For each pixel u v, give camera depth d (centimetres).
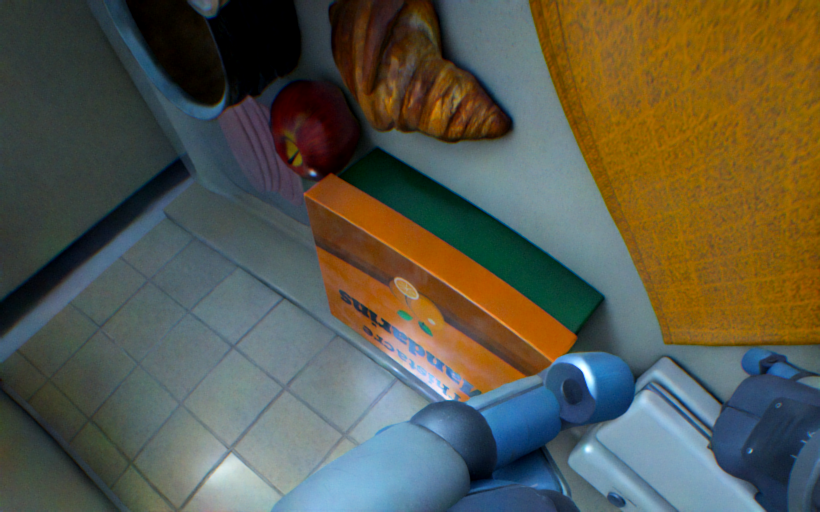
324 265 41.1
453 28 22.3
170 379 54.8
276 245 57.7
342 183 32.2
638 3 16.4
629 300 31.7
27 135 45.8
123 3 26.0
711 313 25.8
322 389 55.7
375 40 21.3
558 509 7.5
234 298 57.4
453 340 38.3
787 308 21.8
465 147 28.6
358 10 22.3
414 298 36.3
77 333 55.3
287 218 54.8
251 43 27.2
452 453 7.1
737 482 31.4
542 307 32.3
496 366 37.2
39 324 56.2
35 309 56.6
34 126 45.8
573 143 23.4
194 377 55.1
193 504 52.3
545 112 22.9
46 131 46.7
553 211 29.0
